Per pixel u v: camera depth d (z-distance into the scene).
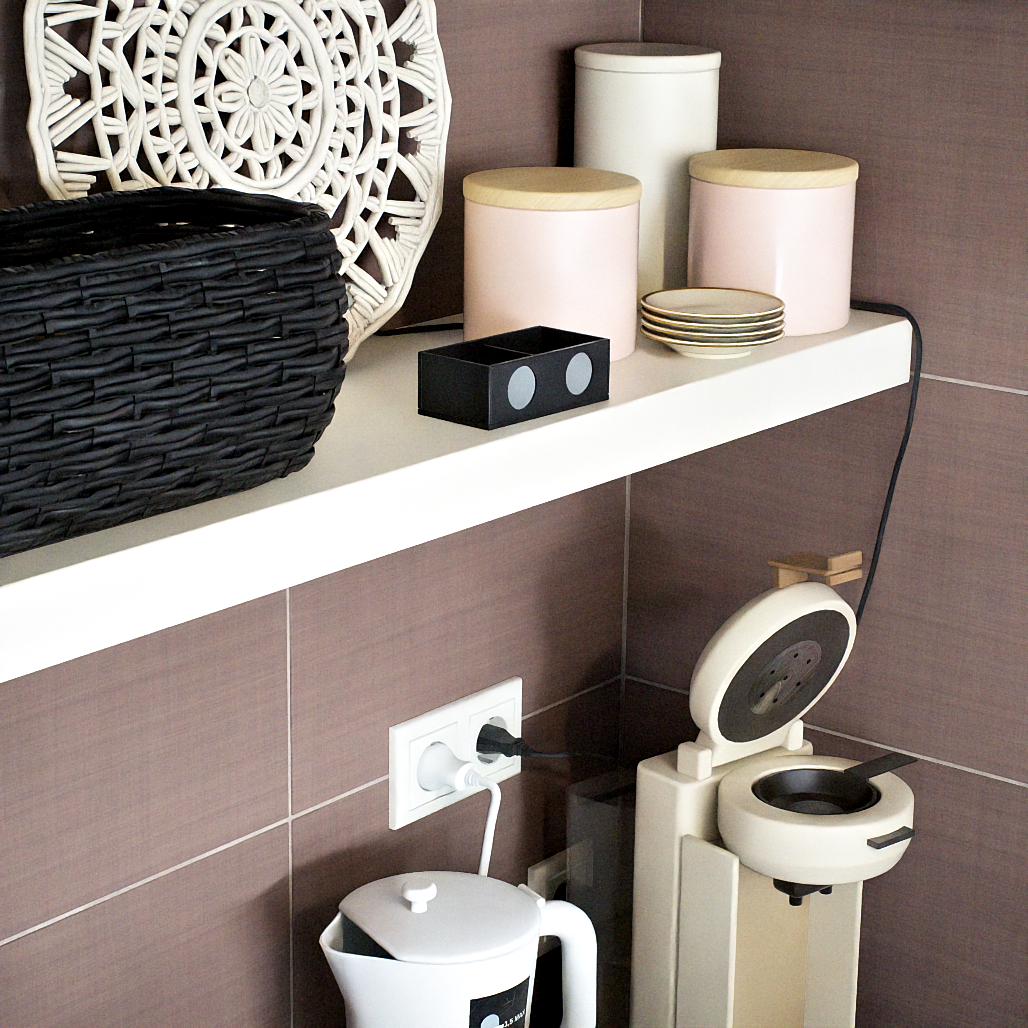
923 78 1.863
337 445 1.513
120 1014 1.745
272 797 1.829
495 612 1.998
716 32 1.965
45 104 1.493
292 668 1.820
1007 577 1.905
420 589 1.919
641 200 1.888
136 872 1.732
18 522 1.267
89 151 1.581
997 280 1.859
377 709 1.905
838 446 1.974
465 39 1.843
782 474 2.012
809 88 1.924
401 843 1.958
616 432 1.626
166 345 1.304
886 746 2.006
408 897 1.761
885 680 1.992
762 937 1.956
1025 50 1.808
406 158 1.748
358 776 1.901
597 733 2.142
